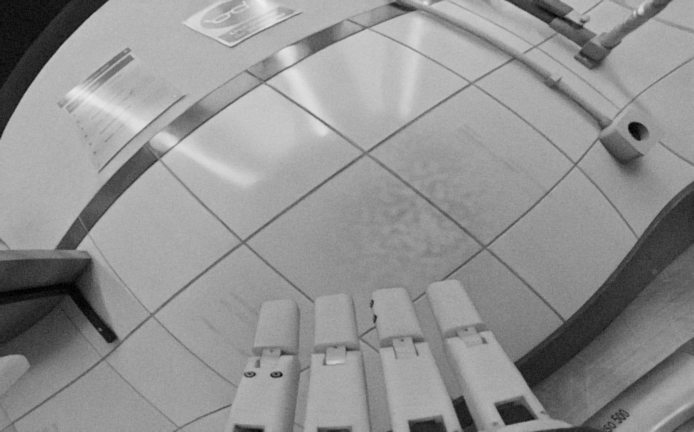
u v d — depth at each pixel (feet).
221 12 1.575
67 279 1.333
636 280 1.151
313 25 1.506
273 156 1.423
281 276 1.368
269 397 0.244
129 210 1.453
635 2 1.390
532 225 1.308
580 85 1.358
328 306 0.389
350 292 1.335
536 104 1.365
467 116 1.382
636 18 1.108
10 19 0.370
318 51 1.483
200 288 1.381
